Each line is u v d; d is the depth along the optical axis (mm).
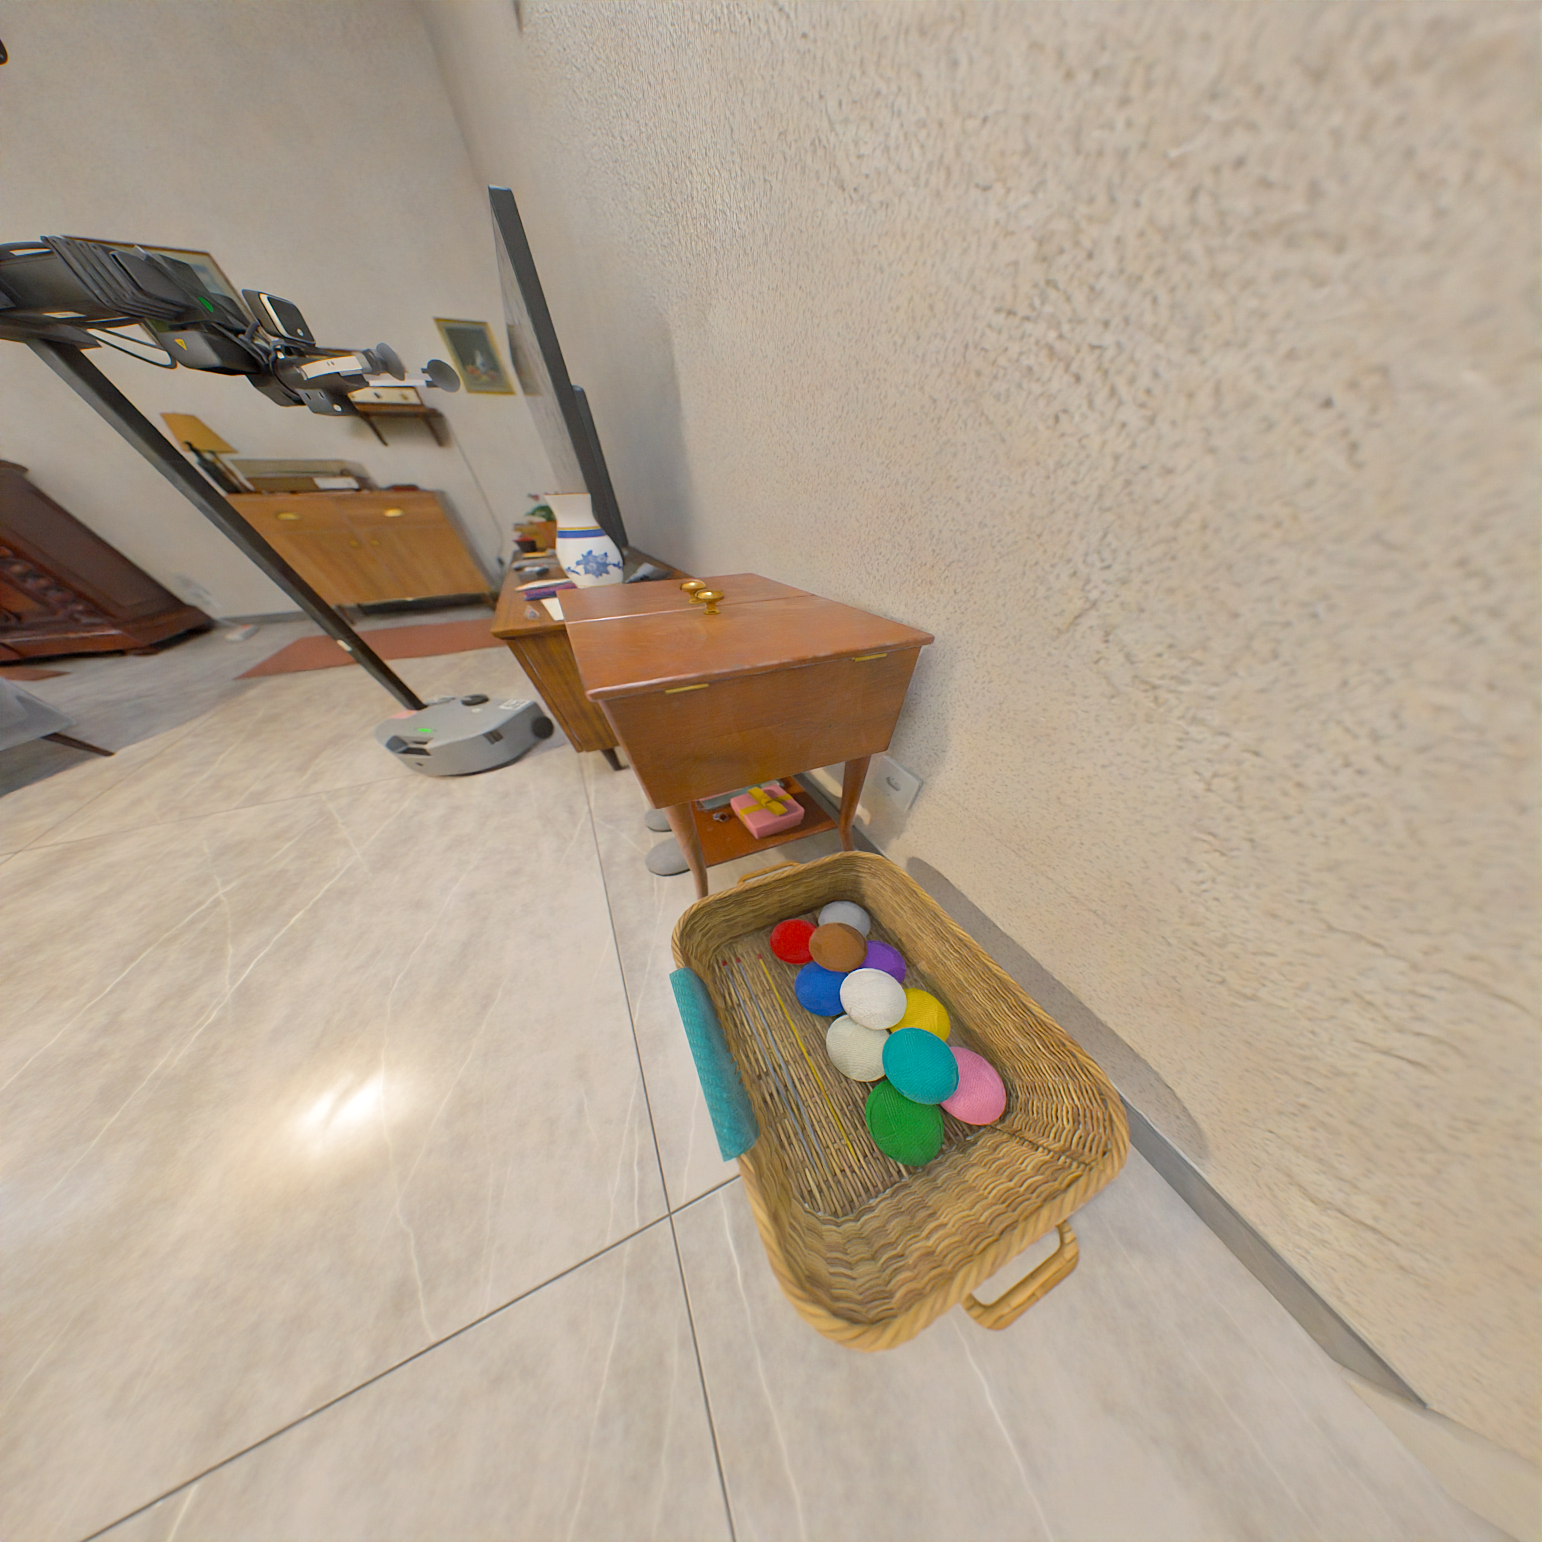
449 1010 582
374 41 1407
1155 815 300
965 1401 325
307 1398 333
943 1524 287
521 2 690
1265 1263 356
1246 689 231
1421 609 173
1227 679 236
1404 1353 294
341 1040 553
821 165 332
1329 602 194
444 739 969
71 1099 504
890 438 376
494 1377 339
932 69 246
